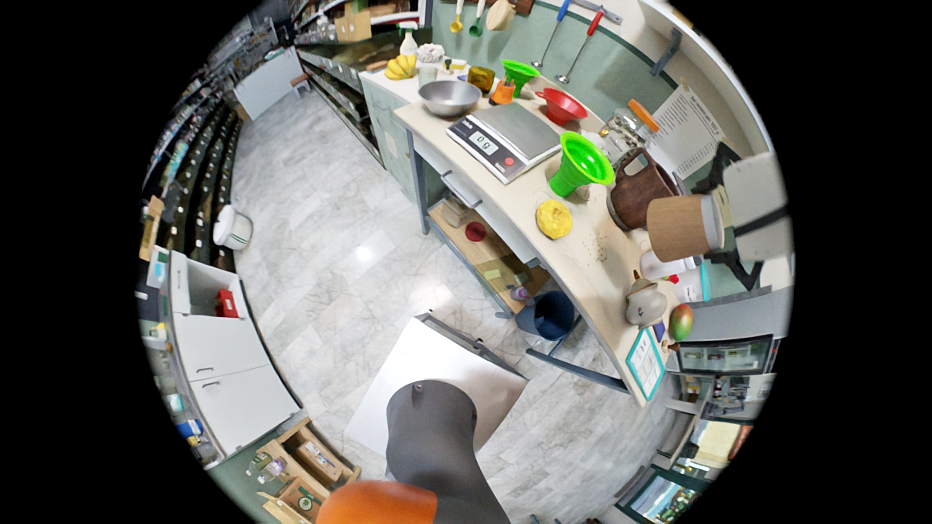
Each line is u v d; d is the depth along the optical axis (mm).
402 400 340
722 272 221
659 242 170
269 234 1018
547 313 1140
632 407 1078
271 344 842
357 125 1138
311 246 1066
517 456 903
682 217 124
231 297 723
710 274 279
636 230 385
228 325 516
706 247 97
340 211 1152
